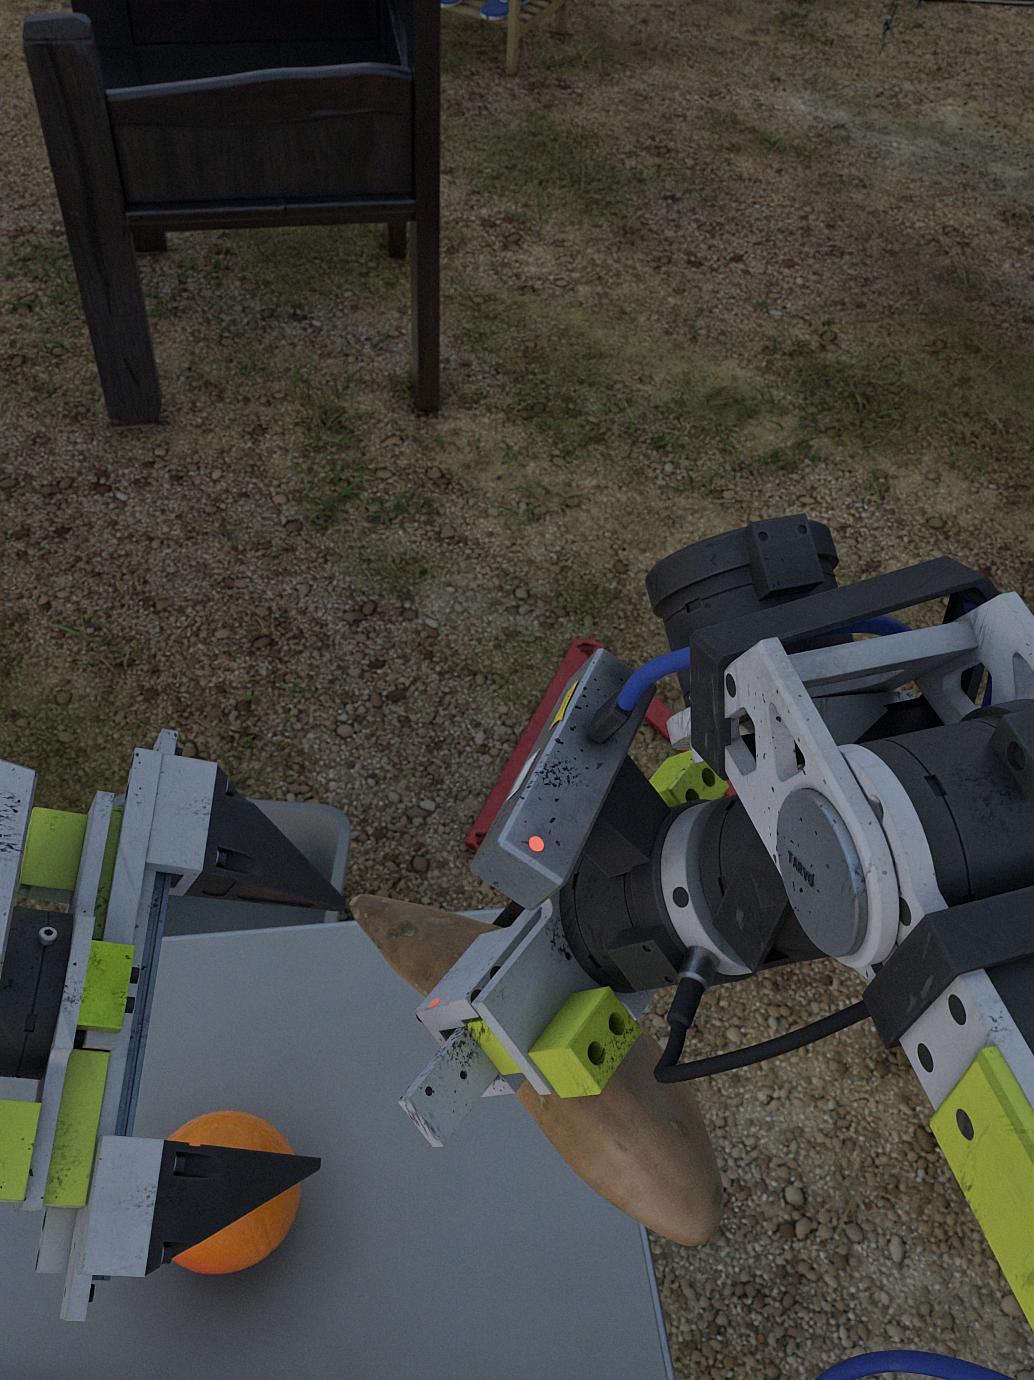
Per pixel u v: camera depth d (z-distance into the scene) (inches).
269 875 19.75
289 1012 32.28
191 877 19.26
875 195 119.49
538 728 75.67
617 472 91.80
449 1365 27.21
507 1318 27.87
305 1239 28.74
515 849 15.66
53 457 90.08
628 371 99.78
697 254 111.36
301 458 91.22
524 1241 28.93
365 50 96.55
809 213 116.79
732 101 130.73
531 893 16.11
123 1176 17.03
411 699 77.17
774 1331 55.10
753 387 99.16
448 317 103.44
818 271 110.46
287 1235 28.78
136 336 87.10
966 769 12.15
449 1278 28.34
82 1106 17.45
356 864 69.43
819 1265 56.95
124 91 76.05
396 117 79.48
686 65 135.70
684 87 132.30
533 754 17.22
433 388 93.33
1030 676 13.95
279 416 94.20
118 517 86.38
